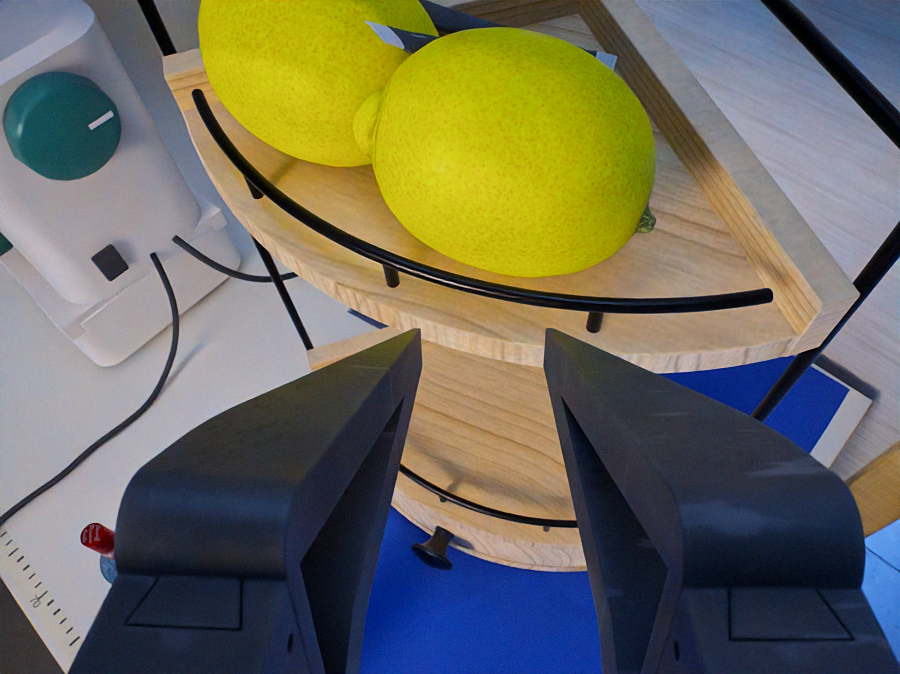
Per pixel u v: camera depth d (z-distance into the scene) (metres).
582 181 0.186
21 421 0.604
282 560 0.071
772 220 0.220
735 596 0.070
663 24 0.495
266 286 0.667
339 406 0.098
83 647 0.066
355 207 0.257
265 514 0.072
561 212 0.190
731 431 0.086
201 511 0.072
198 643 0.066
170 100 0.821
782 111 0.474
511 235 0.196
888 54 0.397
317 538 0.110
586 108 0.184
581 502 0.117
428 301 0.233
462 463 0.467
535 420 0.480
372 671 0.483
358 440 0.098
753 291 0.210
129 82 0.483
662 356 0.219
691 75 0.258
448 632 0.494
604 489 0.115
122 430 0.594
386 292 0.236
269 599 0.071
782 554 0.069
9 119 0.410
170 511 0.072
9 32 0.422
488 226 0.196
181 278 0.616
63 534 0.548
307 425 0.090
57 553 0.540
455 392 0.495
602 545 0.108
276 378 0.613
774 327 0.221
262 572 0.072
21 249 0.498
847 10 0.397
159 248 0.576
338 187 0.263
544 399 0.488
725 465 0.077
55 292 0.567
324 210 0.258
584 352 0.124
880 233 0.483
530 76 0.184
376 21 0.218
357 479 0.118
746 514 0.070
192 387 0.613
